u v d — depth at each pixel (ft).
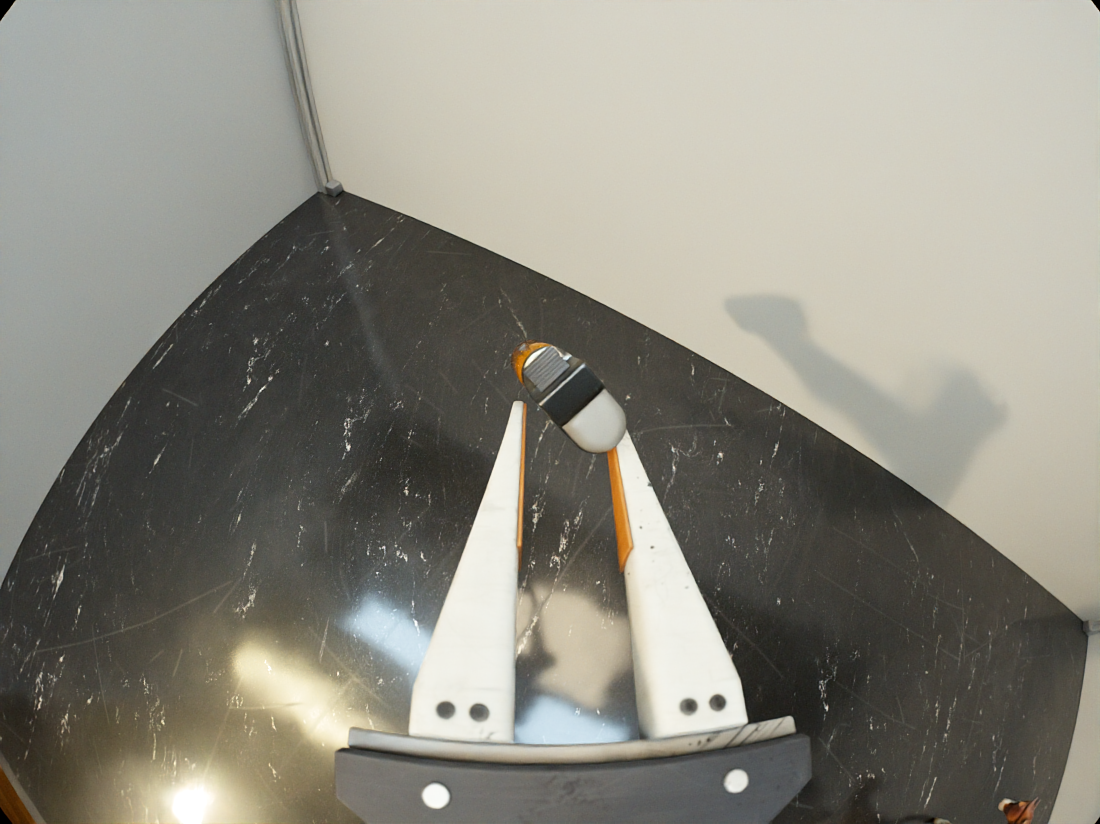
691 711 0.292
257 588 1.127
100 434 1.239
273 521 1.228
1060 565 1.181
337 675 1.056
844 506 1.453
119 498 1.152
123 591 1.015
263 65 1.207
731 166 1.039
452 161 1.500
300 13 1.117
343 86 1.381
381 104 1.396
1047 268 0.648
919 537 1.421
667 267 1.436
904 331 1.090
